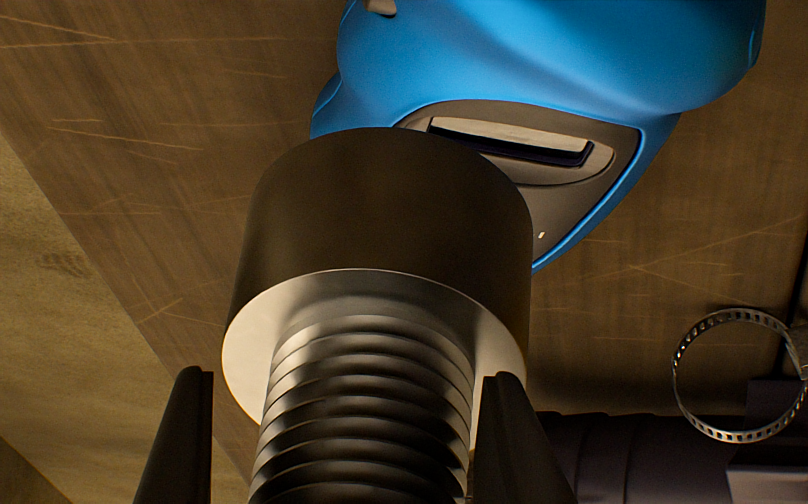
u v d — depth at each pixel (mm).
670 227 340
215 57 301
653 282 366
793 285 362
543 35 222
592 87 232
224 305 416
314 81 304
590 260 360
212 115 322
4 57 312
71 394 3833
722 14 227
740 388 420
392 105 255
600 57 225
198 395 165
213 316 424
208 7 285
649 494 403
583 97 238
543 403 451
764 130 298
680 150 309
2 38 305
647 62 226
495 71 238
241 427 510
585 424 419
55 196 368
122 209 370
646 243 348
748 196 322
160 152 340
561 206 279
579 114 245
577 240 299
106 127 333
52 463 4428
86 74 314
